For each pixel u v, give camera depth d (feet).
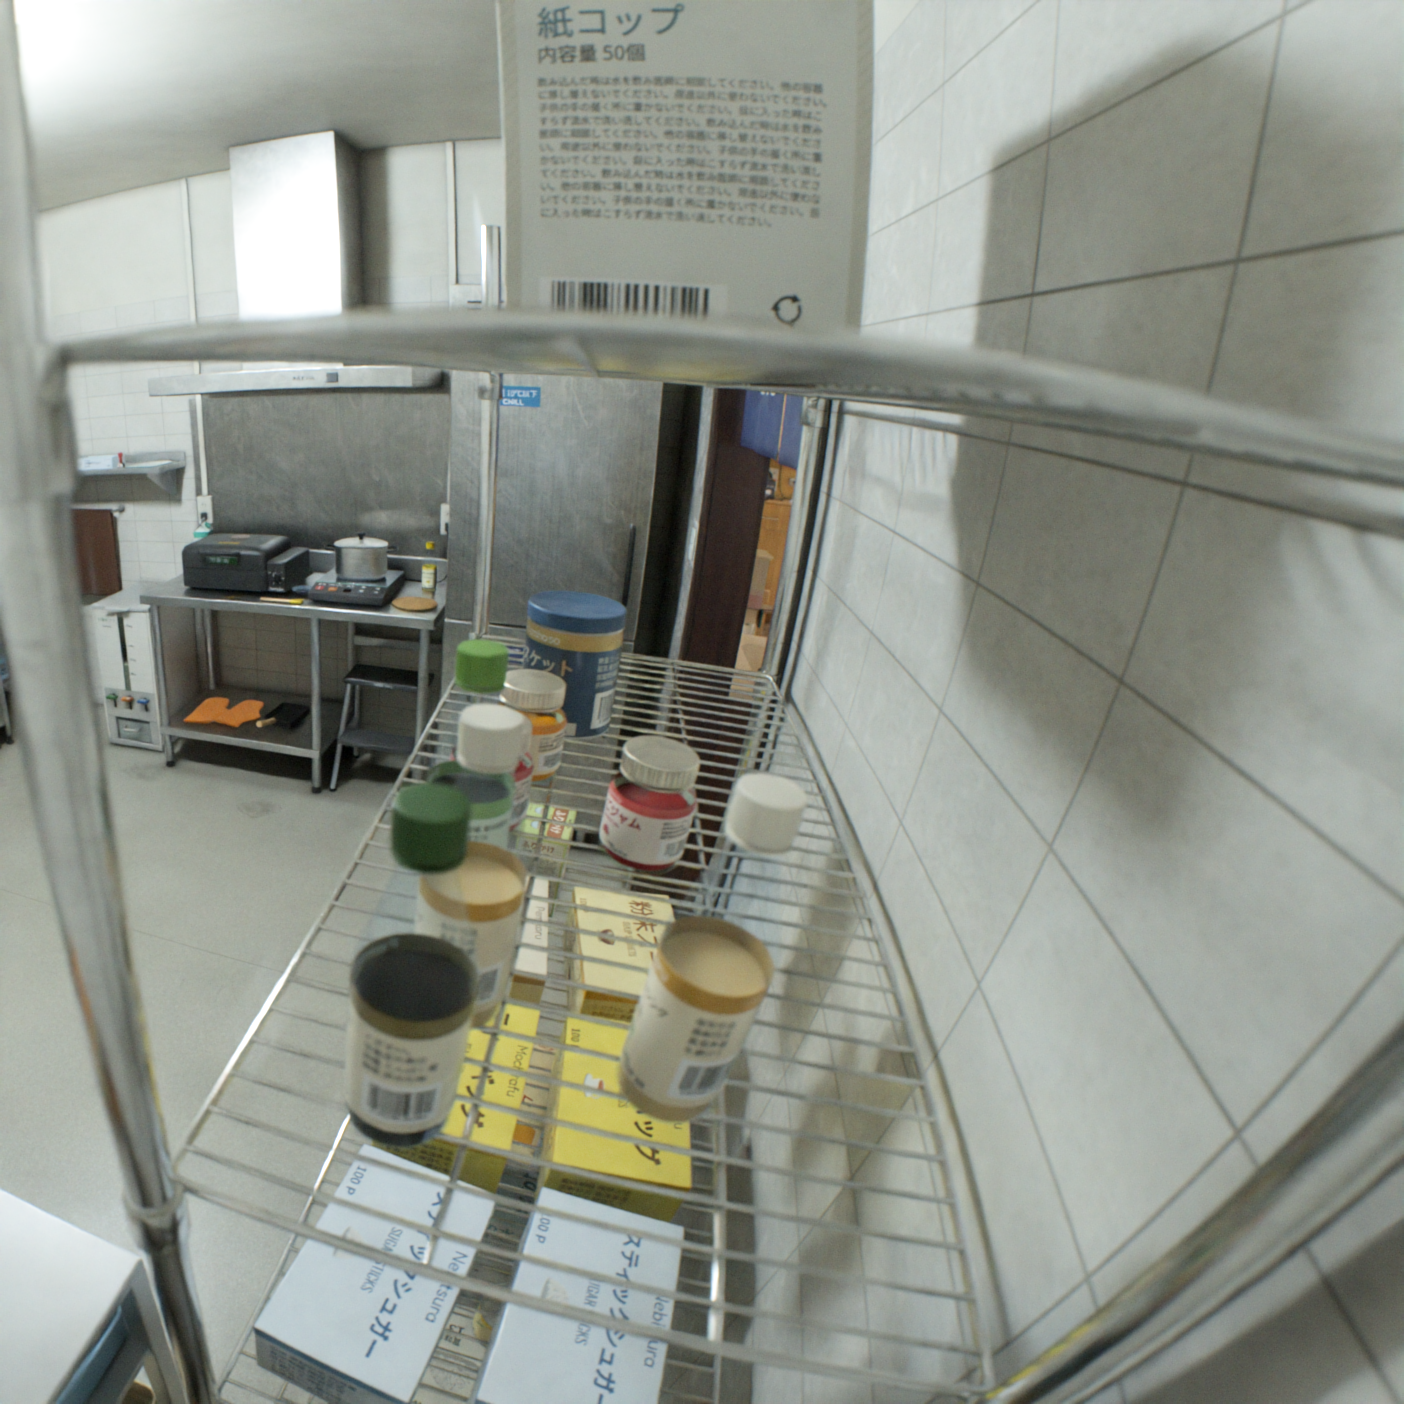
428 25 4.410
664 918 2.914
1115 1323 0.471
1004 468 1.190
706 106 1.018
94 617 11.213
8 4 0.435
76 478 0.642
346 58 5.100
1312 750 0.454
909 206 1.535
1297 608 0.477
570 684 2.355
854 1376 0.727
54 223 9.827
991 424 1.234
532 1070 3.713
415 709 11.085
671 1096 1.119
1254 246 0.470
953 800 1.370
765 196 1.055
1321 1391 0.285
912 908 1.494
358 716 10.895
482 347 0.895
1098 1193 0.665
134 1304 1.589
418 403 9.035
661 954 1.094
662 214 1.156
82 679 0.719
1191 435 0.273
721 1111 1.176
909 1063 1.338
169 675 11.605
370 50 4.924
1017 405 0.475
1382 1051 0.281
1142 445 0.745
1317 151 0.356
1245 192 0.464
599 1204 1.878
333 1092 6.129
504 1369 1.521
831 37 0.853
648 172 1.127
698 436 6.319
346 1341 1.636
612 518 6.820
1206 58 0.463
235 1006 7.101
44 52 4.650
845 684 2.193
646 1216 1.986
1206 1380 0.399
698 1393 1.871
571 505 6.949
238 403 10.069
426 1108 1.130
